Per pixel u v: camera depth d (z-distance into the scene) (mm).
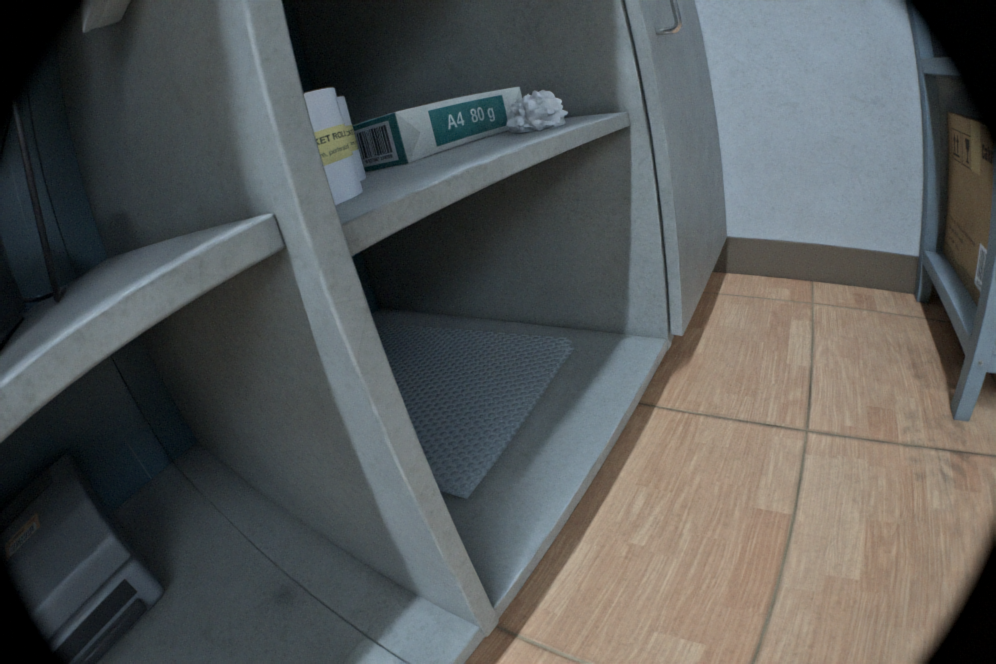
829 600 343
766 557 421
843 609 327
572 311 730
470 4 539
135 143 269
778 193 861
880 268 779
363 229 239
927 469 413
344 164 298
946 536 324
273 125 167
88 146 376
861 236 784
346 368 228
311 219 191
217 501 544
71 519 335
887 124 628
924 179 615
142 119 243
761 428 590
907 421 494
